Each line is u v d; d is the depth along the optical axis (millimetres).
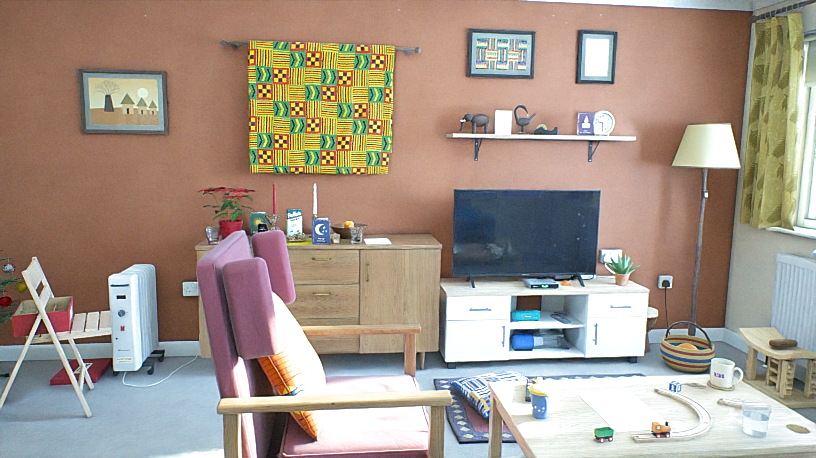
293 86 3534
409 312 3441
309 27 3582
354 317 3419
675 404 2129
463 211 3621
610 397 2176
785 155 3495
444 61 3709
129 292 3237
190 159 3602
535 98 3812
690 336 3771
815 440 1877
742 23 3913
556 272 3749
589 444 1831
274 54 3494
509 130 3651
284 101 3540
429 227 3843
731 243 4123
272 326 1695
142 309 3411
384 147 3650
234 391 1699
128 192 3584
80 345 3664
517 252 3699
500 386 2267
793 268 3442
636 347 3683
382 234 3779
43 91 3449
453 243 3642
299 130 3571
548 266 3737
